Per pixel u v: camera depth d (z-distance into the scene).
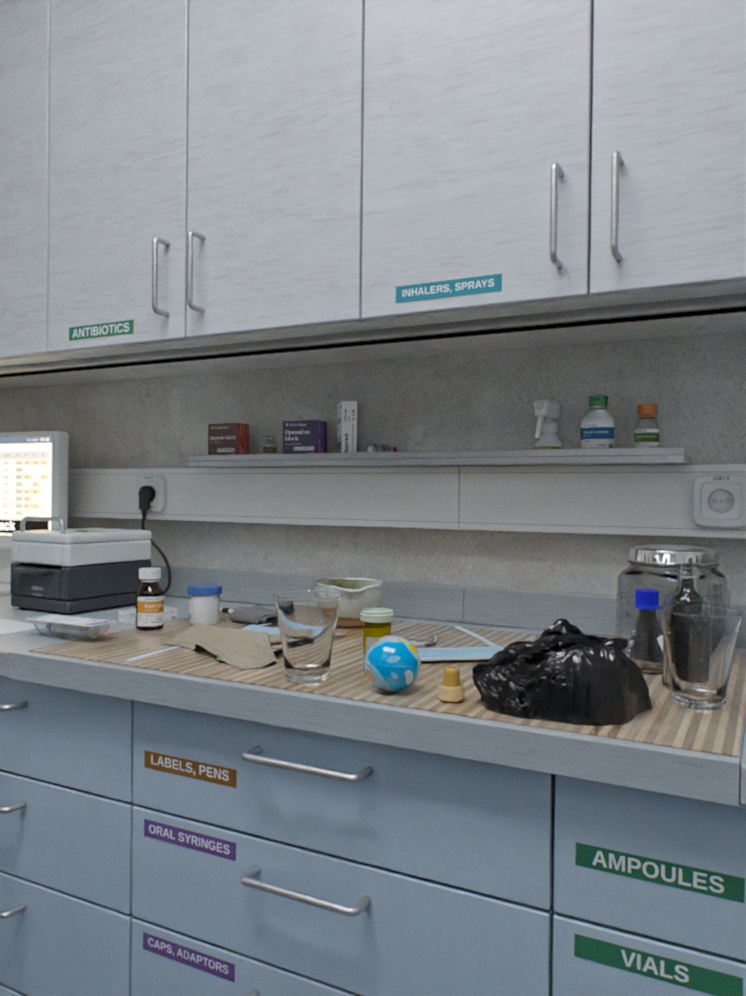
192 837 1.049
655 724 0.827
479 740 0.831
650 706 0.885
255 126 1.315
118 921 1.112
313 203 1.263
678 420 1.327
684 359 1.323
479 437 1.491
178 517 1.767
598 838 0.803
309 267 1.267
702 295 1.055
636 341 1.359
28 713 1.197
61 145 1.529
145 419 1.881
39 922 1.188
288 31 1.284
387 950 0.915
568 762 0.787
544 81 1.089
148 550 1.691
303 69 1.271
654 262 1.022
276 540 1.707
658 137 1.020
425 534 1.544
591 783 0.806
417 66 1.178
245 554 1.746
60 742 1.166
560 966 0.822
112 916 1.118
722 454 1.296
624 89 1.039
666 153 1.015
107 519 1.940
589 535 1.397
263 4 1.307
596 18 1.056
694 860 0.761
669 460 1.226
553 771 0.794
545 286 1.089
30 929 1.197
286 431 1.600
